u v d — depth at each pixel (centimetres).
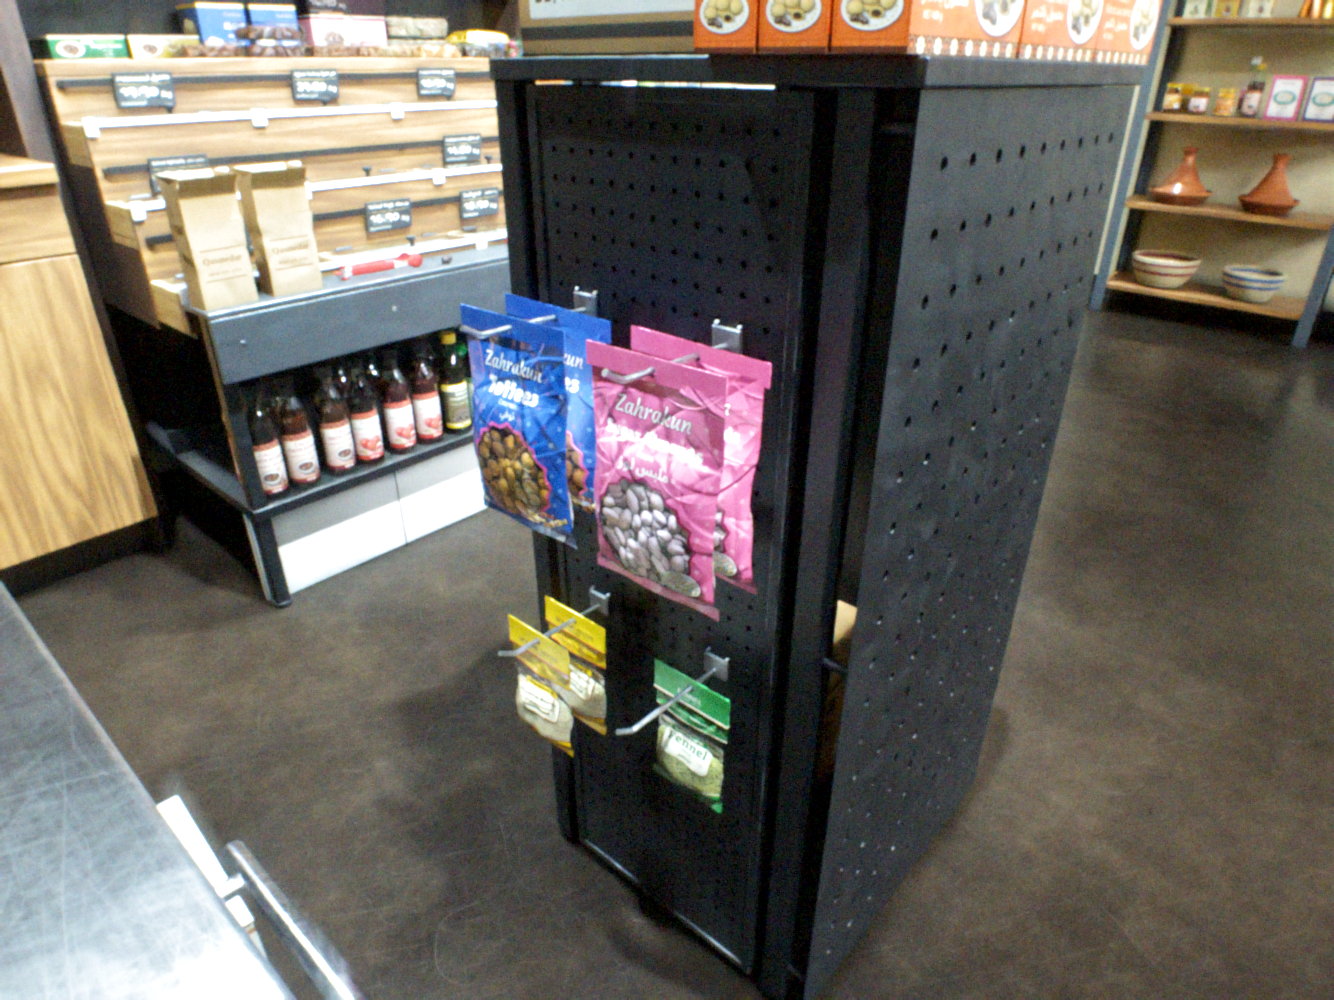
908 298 61.4
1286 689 158.4
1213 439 266.4
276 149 186.9
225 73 187.1
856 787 88.6
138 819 29.6
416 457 195.5
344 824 129.9
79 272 170.0
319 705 154.1
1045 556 202.0
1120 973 108.2
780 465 72.6
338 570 193.8
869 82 55.0
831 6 53.6
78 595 185.4
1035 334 86.4
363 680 160.5
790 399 69.4
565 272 82.9
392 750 144.2
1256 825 129.6
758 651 83.5
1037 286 82.3
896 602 79.8
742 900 101.4
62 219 164.9
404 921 115.1
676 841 106.8
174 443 192.8
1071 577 193.7
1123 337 367.1
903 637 84.6
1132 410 288.5
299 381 239.7
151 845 28.6
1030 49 64.8
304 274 161.7
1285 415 285.5
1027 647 170.3
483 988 106.7
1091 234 90.7
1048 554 202.9
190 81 181.4
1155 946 111.6
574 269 81.8
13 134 172.3
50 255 165.3
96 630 173.9
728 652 86.6
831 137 61.8
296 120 188.1
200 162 174.5
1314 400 298.9
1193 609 182.2
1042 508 224.0
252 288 155.4
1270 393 305.0
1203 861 123.7
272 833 128.1
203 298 149.1
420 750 144.2
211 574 193.5
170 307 159.9
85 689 157.3
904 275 59.7
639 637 96.3
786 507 74.3
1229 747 144.8
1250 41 358.1
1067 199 81.9
